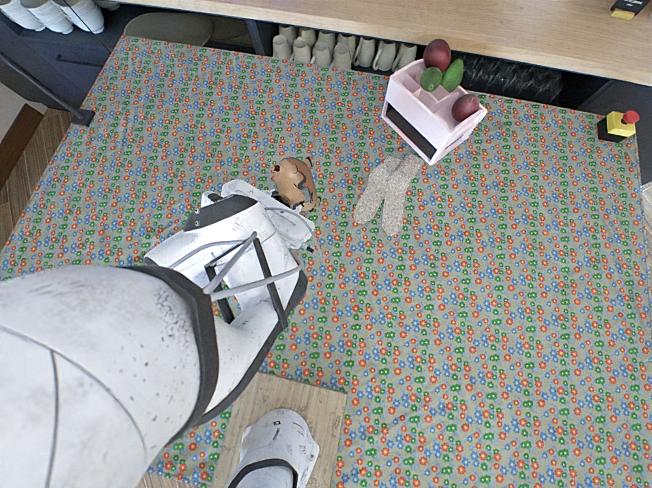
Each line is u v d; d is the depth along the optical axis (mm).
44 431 69
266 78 875
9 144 1676
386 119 819
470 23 806
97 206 759
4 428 64
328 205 755
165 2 870
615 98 875
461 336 662
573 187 767
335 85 865
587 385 630
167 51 910
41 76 1430
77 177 784
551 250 718
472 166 786
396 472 588
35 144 1771
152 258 304
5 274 709
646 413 613
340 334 665
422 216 745
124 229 740
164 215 751
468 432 607
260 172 784
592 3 830
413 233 733
